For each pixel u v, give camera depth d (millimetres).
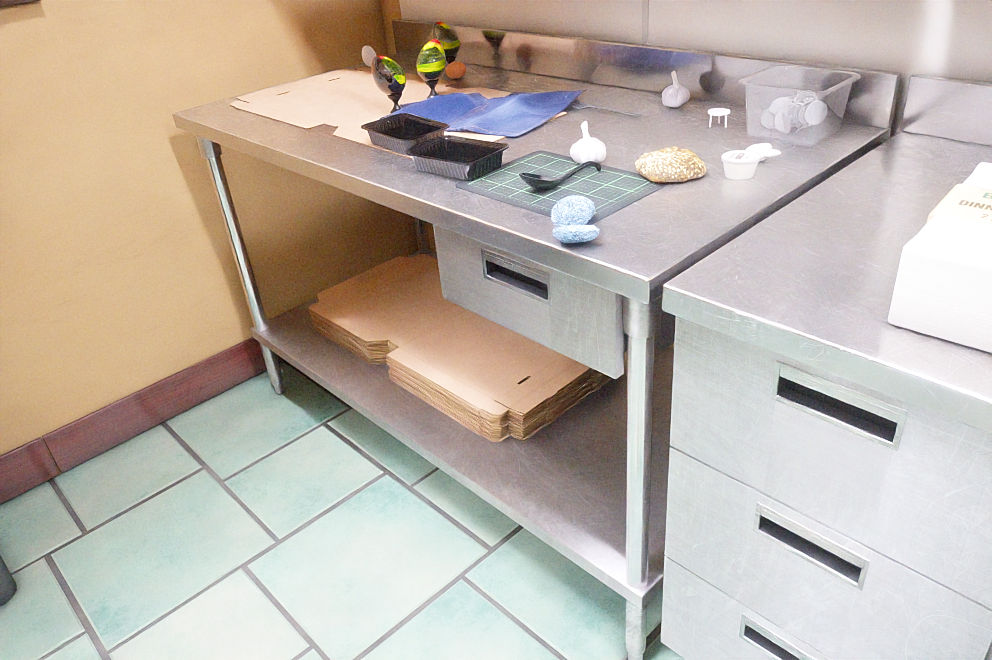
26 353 1967
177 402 2309
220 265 2272
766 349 874
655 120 1532
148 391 2231
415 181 1342
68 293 1992
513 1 1957
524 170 1337
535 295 1179
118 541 1888
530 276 1166
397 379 1954
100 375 2124
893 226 1035
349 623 1623
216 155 1972
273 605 1682
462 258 1282
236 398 2382
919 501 837
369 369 2028
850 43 1398
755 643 1150
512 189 1263
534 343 1927
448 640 1567
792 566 1024
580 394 1825
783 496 983
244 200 2257
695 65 1606
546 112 1625
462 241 1261
